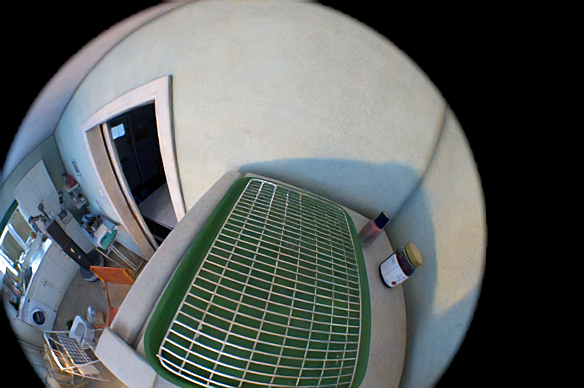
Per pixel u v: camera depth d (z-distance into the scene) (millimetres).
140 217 1340
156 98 278
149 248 1749
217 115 321
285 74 180
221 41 117
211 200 312
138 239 1492
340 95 169
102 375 616
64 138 462
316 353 131
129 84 218
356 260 208
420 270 160
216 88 252
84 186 1063
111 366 76
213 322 155
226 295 180
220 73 211
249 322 160
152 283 182
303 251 239
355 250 241
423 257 159
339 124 231
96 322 1046
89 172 775
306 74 162
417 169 163
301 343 142
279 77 192
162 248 222
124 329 128
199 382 91
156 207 1738
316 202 332
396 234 297
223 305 171
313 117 249
